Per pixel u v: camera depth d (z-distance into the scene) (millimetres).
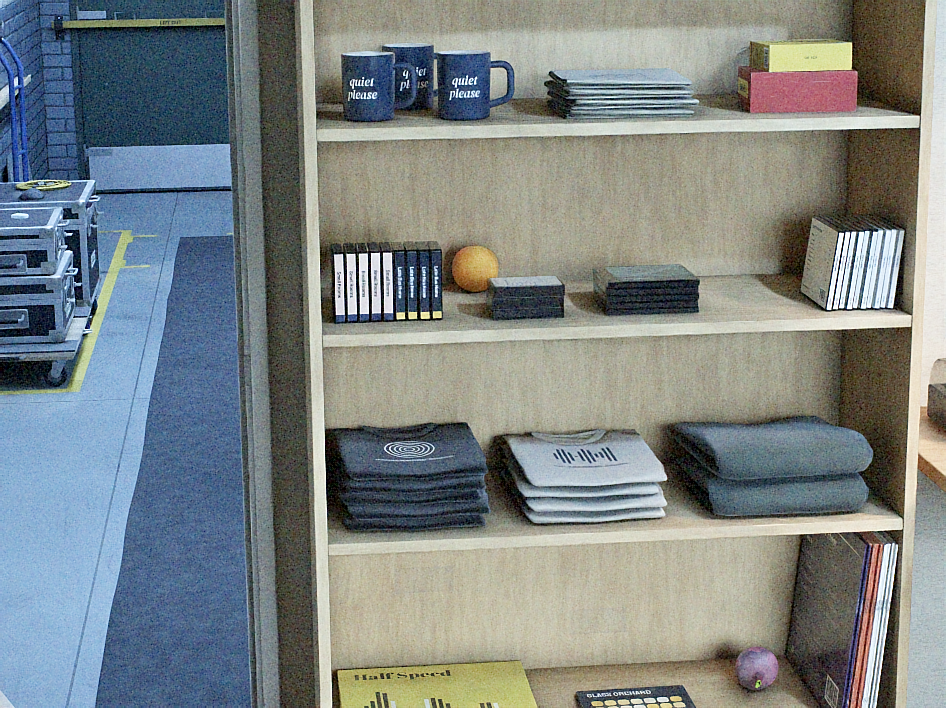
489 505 3131
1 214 7465
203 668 4603
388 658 3379
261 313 3234
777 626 3444
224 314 8379
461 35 3151
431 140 3185
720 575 3410
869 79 3135
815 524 3031
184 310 8465
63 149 11607
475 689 3271
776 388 3344
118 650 4716
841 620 3162
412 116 2953
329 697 3007
